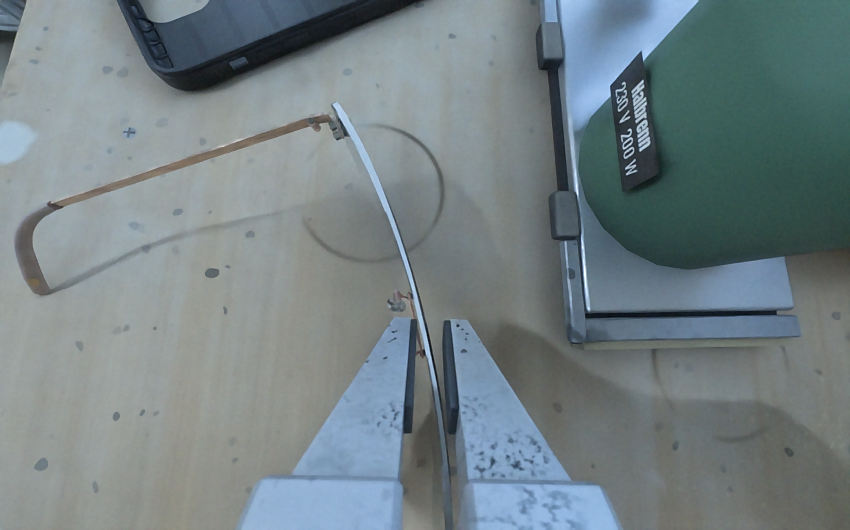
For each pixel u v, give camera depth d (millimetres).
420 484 125
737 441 135
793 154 66
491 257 142
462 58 158
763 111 67
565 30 146
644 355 139
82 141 140
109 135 141
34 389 123
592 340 124
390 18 160
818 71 58
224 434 124
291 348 131
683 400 137
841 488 134
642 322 126
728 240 95
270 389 128
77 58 146
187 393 125
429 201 145
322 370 130
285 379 128
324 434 63
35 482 117
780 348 143
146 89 146
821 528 131
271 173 142
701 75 77
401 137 149
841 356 144
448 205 145
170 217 137
